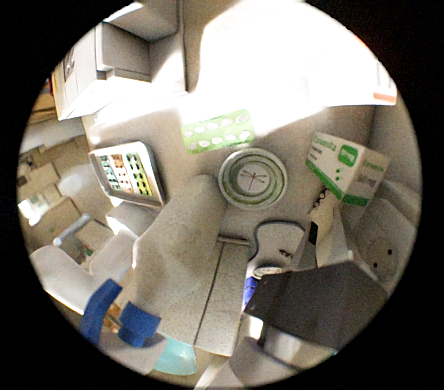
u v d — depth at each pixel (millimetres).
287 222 210
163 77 131
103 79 81
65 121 923
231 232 263
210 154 186
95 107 152
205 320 125
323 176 108
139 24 61
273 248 262
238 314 132
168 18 69
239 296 156
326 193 154
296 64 97
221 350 88
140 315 57
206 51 111
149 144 201
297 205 192
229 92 135
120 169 247
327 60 58
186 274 90
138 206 293
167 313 130
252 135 156
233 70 119
